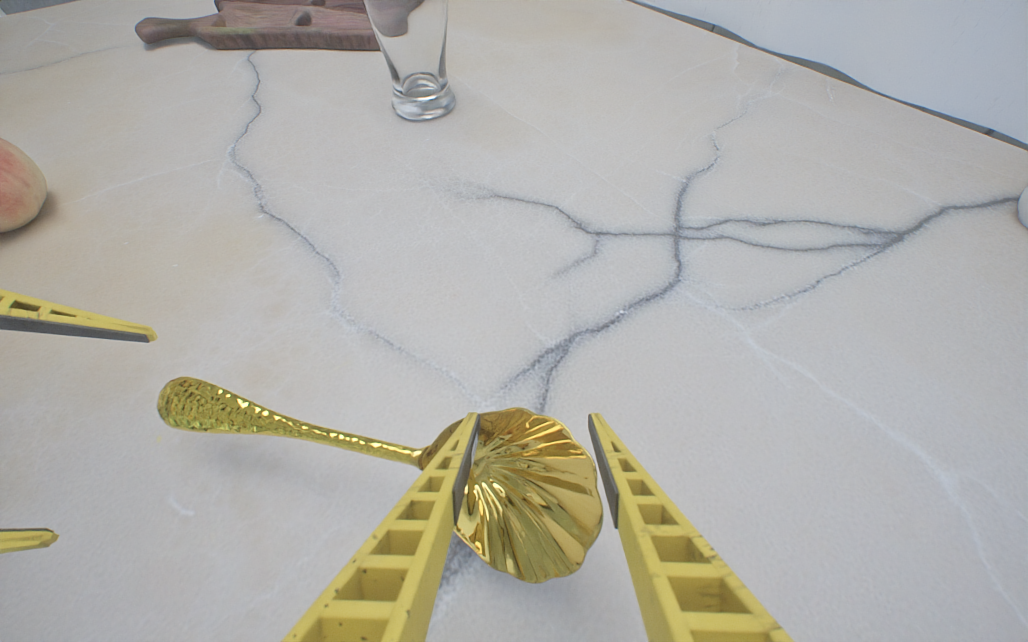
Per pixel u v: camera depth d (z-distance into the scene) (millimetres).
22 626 184
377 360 261
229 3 570
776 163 376
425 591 87
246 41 526
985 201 341
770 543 198
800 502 209
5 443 233
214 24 532
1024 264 300
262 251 319
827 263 304
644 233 325
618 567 193
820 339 265
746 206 342
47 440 233
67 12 625
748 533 201
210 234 332
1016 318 273
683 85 464
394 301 289
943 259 304
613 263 307
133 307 289
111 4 642
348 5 560
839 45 470
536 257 311
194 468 223
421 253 316
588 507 145
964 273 296
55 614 186
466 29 565
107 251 322
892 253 308
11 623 184
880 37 433
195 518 209
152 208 352
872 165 372
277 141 409
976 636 177
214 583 192
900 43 419
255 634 181
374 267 308
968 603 183
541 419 161
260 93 467
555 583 190
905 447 224
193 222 340
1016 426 230
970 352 258
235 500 213
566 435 153
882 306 280
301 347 267
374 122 428
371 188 363
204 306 288
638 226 330
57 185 372
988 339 263
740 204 344
